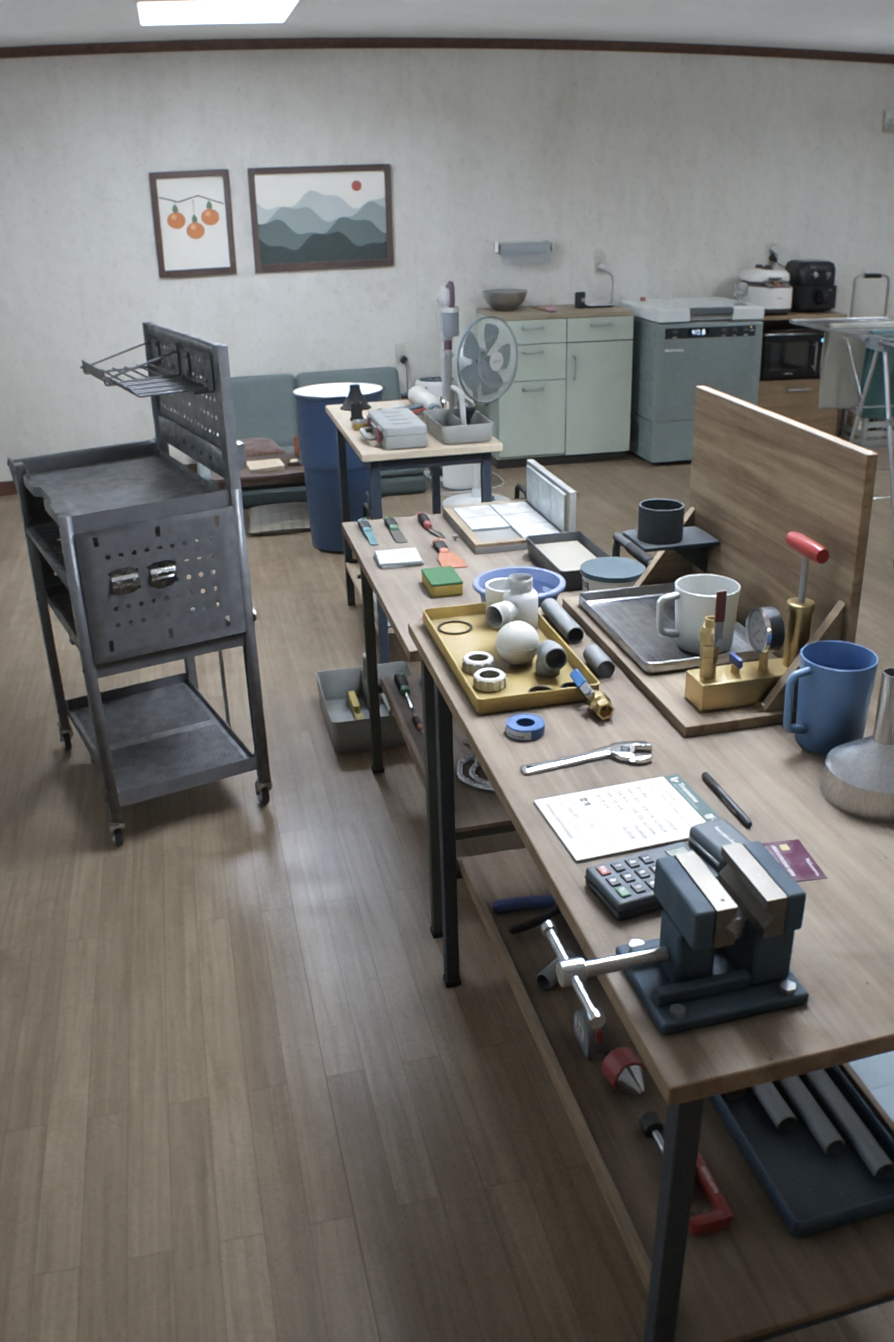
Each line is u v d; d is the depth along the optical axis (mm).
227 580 2692
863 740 1441
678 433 6308
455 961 2303
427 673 2212
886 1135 1508
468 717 1688
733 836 1288
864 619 4172
